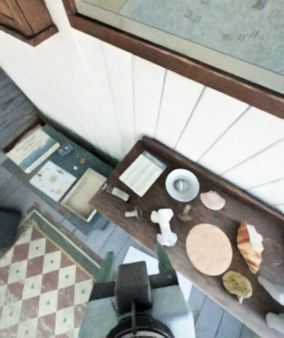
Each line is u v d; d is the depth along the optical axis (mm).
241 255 419
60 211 860
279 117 221
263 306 376
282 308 374
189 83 285
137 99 411
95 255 1171
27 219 1274
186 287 1083
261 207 431
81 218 846
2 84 1922
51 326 1006
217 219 457
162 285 144
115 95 456
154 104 388
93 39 334
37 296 1069
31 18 321
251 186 425
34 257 1164
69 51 415
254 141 303
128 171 514
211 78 233
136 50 269
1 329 999
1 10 323
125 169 521
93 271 1129
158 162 528
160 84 326
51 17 350
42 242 1205
